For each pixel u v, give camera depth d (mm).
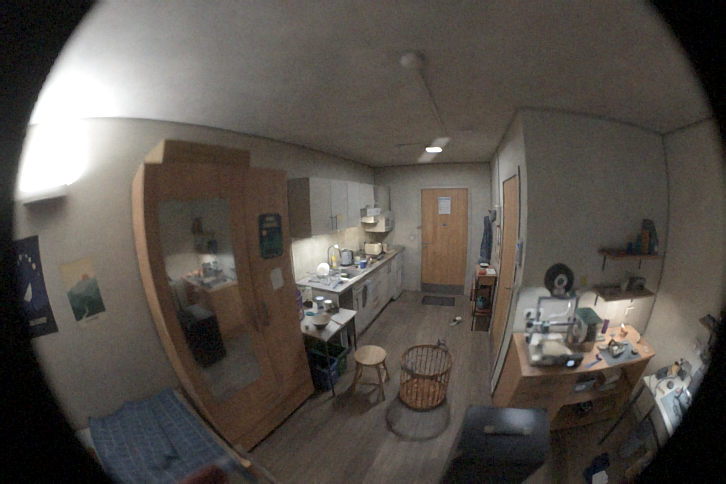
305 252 2610
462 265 3948
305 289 2204
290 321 1543
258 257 1292
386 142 2509
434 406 1553
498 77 916
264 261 1338
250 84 943
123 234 803
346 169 3441
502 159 2253
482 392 1626
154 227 679
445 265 4081
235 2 352
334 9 511
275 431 1229
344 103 1392
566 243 1223
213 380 871
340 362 2055
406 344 2631
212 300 967
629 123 783
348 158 3400
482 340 2506
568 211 1194
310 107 1405
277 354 1387
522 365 1044
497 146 2425
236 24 465
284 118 1544
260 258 1308
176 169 764
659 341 532
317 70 936
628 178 894
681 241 474
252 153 1832
